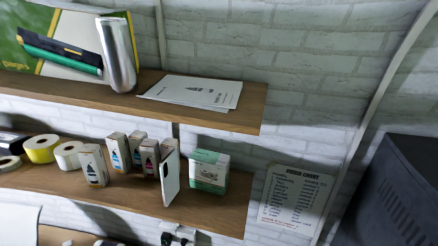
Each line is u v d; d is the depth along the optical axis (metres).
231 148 0.767
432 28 0.499
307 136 0.675
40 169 0.773
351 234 0.710
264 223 0.898
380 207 0.583
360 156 0.666
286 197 0.810
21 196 1.251
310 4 0.515
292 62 0.582
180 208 0.649
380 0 0.490
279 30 0.554
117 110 0.478
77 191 0.696
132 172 0.766
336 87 0.587
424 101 0.562
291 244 0.933
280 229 0.906
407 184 0.506
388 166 0.573
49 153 0.788
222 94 0.525
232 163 0.800
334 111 0.619
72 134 0.928
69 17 0.497
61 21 0.505
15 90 0.518
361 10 0.502
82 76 0.565
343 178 0.706
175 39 0.627
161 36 0.623
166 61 0.660
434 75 0.535
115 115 0.822
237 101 0.503
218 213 0.639
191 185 0.712
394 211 0.533
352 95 0.588
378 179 0.606
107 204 0.665
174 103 0.490
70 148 0.784
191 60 0.645
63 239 1.260
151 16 0.614
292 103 0.635
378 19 0.504
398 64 0.526
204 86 0.562
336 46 0.542
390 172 0.563
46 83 0.552
